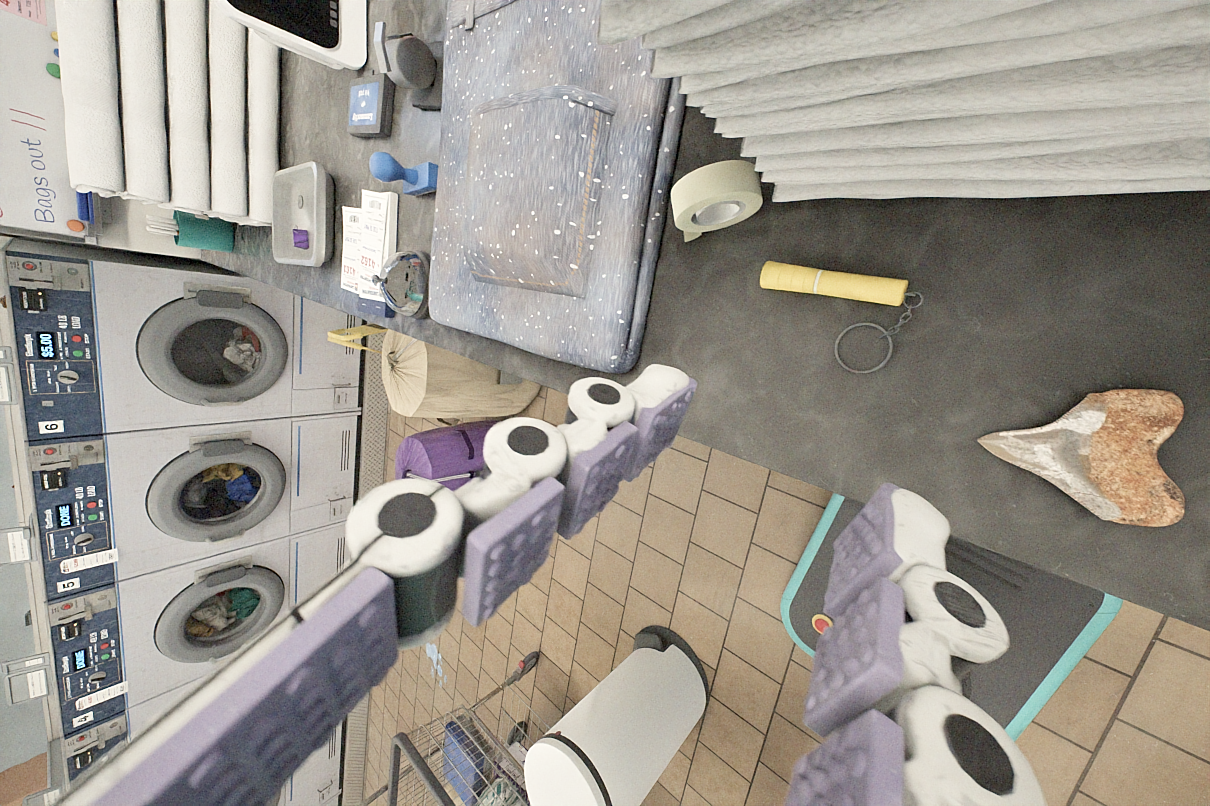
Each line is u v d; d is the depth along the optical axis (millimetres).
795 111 175
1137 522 187
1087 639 783
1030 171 177
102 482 1988
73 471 1910
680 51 142
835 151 209
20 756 3303
